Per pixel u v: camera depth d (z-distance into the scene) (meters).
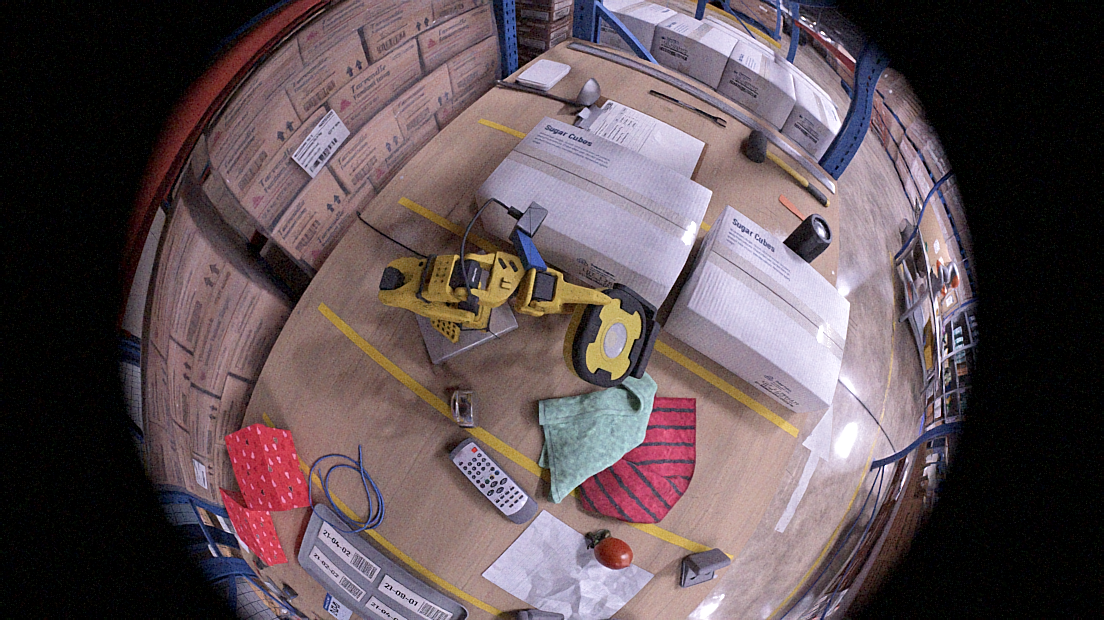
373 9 0.455
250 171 0.506
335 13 0.335
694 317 0.527
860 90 0.243
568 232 0.552
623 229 0.554
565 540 0.520
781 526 1.202
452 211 0.710
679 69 1.055
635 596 0.479
